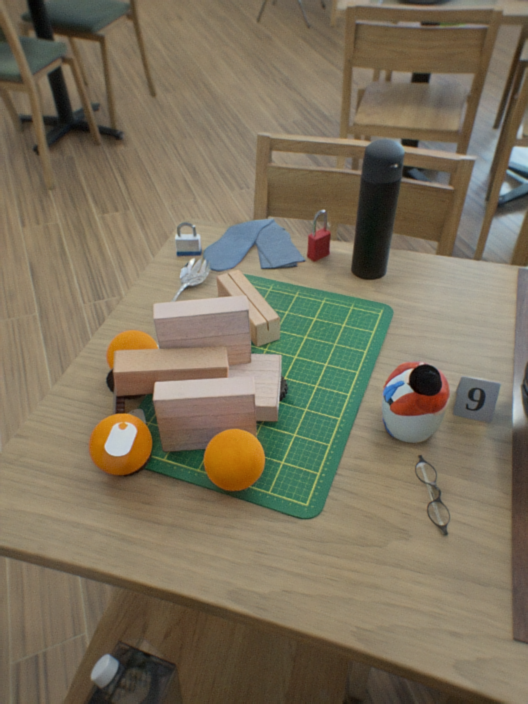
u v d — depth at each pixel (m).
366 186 1.015
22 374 2.037
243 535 0.752
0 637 1.438
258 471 0.764
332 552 0.735
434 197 1.325
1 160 3.115
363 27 2.072
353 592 0.701
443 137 2.266
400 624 0.676
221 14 4.770
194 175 3.021
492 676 0.643
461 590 0.703
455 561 0.727
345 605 0.690
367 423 0.877
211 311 0.828
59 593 1.502
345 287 1.111
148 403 0.907
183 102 3.645
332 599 0.695
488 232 2.394
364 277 1.122
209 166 3.087
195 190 2.916
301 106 3.590
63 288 2.372
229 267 1.155
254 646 0.948
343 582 0.709
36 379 2.020
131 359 0.831
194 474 0.814
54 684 1.365
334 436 0.857
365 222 1.053
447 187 1.306
